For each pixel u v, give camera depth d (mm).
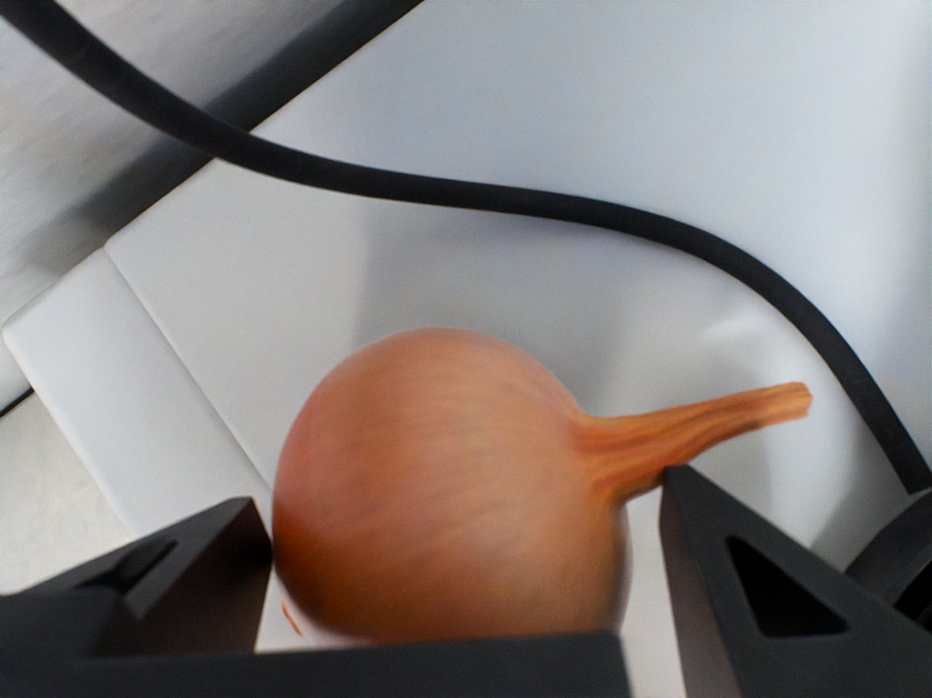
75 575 99
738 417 127
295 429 122
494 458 106
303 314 183
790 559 104
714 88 183
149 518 179
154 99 110
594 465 119
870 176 177
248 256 186
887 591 143
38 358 187
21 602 80
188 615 98
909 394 169
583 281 179
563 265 180
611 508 120
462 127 186
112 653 79
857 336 172
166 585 94
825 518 167
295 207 187
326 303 183
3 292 225
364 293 183
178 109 115
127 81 105
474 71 188
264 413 180
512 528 103
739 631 95
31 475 276
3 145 177
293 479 114
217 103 216
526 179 183
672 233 172
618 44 186
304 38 217
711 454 171
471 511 102
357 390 115
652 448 123
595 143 183
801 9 184
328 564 105
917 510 159
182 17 180
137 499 180
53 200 205
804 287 174
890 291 173
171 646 92
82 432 183
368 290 183
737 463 170
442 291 181
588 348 176
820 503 167
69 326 187
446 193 162
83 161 200
